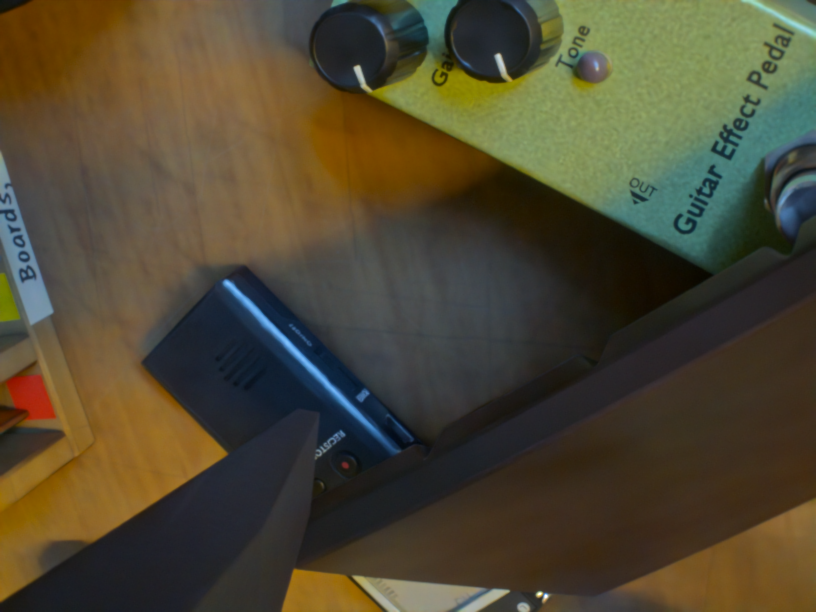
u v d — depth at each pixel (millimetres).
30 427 266
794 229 134
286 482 66
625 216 163
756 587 215
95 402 266
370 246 222
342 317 230
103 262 249
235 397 234
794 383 141
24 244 255
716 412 144
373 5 154
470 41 148
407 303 223
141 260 245
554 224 205
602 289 206
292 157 221
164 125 230
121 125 234
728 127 152
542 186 203
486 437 147
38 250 256
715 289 130
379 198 217
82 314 258
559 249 206
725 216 156
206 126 226
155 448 264
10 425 257
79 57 233
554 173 164
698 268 197
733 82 149
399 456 159
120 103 233
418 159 211
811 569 208
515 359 218
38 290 257
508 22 145
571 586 210
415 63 162
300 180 222
